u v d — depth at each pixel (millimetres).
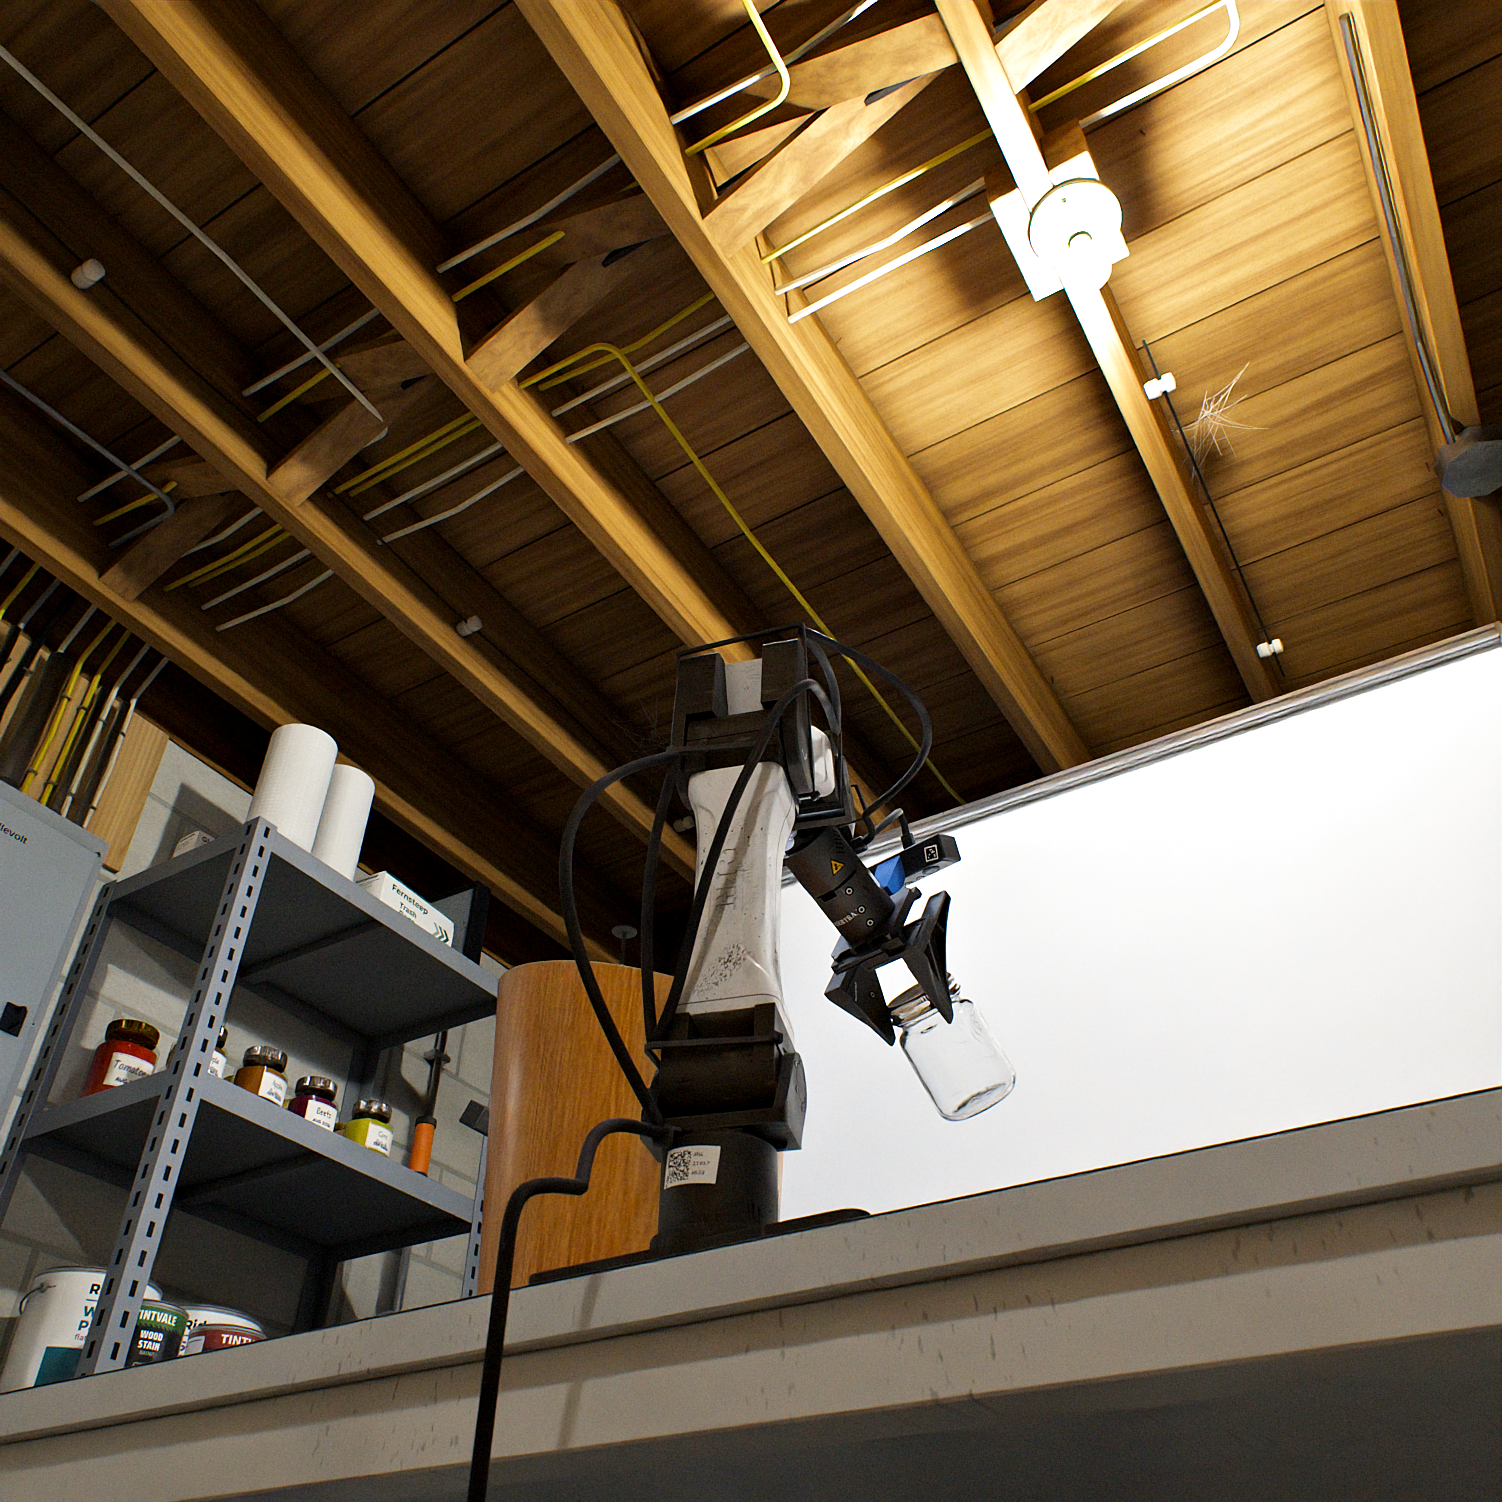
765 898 803
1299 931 1648
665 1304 610
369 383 1972
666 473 2285
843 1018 1960
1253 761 1815
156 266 1967
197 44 1551
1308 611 2537
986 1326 533
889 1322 557
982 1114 1750
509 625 2503
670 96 1739
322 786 2313
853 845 1191
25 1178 1988
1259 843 1743
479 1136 2897
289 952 2411
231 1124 1989
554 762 2545
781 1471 881
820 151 1693
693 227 1677
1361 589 2488
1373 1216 478
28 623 2303
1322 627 2567
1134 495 2314
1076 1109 1681
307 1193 2212
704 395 2158
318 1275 2394
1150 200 1890
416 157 1850
